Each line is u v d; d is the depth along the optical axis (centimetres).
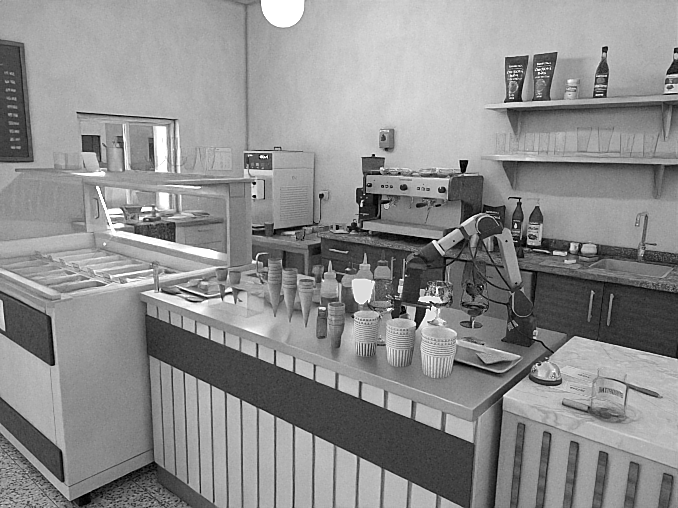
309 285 166.3
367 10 416.8
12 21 358.6
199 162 489.3
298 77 473.7
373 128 427.6
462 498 129.9
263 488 183.7
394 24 402.6
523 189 354.3
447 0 372.2
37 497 224.6
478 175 358.3
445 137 386.8
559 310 290.1
